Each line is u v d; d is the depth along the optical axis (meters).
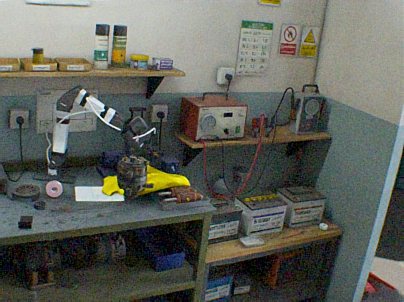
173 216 2.054
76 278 2.172
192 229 2.545
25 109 2.200
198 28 2.502
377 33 2.511
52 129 2.315
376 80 2.544
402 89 2.393
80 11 2.194
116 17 2.283
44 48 2.175
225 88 2.702
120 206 2.077
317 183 3.014
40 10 2.108
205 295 2.663
